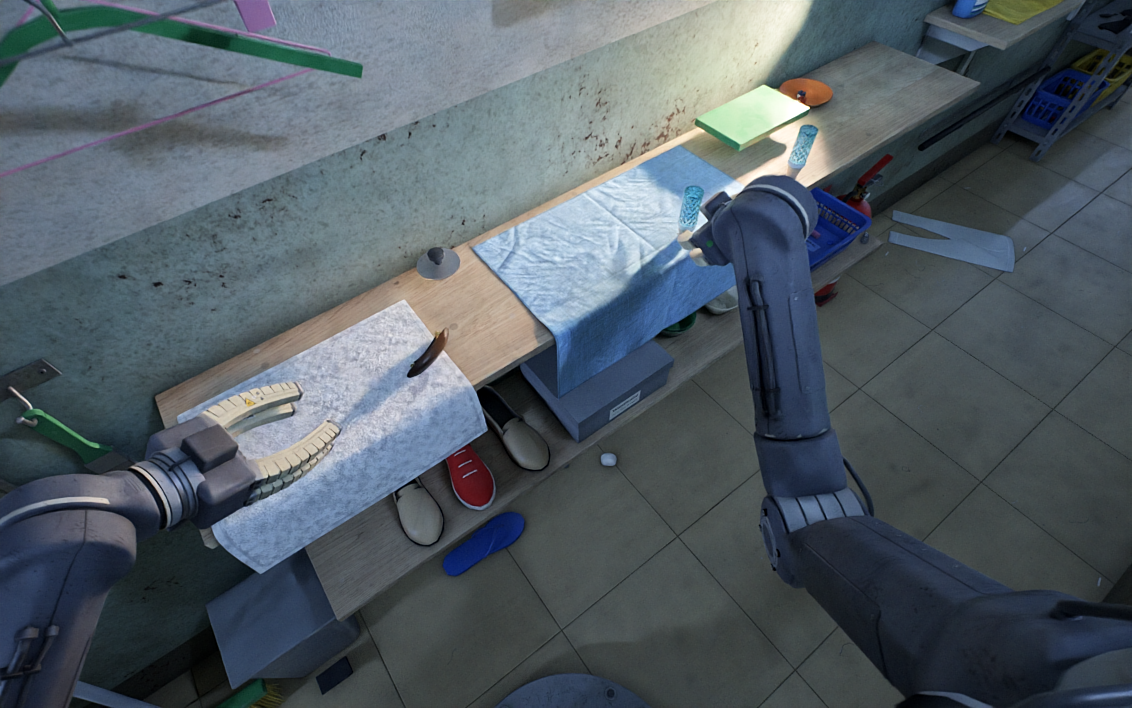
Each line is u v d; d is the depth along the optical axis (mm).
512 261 925
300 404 768
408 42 680
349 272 855
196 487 486
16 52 392
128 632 1115
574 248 937
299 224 752
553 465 1201
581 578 1441
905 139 1872
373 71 678
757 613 1374
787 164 1052
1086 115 2406
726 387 1771
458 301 877
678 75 1004
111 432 790
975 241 2112
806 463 574
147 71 547
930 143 1919
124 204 612
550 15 771
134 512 447
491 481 1147
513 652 1345
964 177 2346
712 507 1539
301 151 689
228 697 1314
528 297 875
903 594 348
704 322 1421
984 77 1932
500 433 1205
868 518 481
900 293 1976
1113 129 2503
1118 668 195
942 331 1868
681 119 1092
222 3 548
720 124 1048
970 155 2434
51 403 710
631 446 1661
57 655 418
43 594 401
